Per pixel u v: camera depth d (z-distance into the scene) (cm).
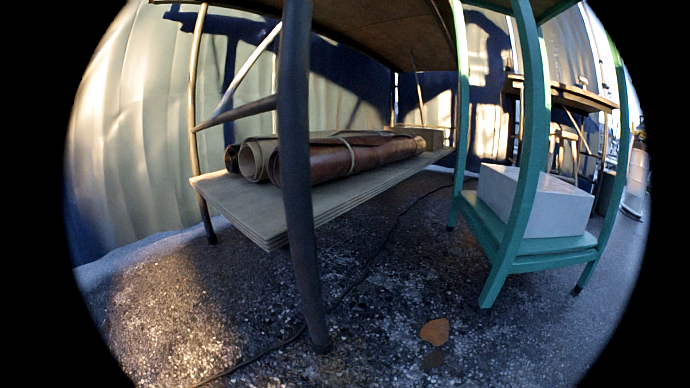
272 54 70.8
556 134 70.2
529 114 19.9
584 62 56.9
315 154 29.7
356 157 37.2
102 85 16.4
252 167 38.4
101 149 22.6
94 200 21.8
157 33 27.2
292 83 14.0
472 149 143.2
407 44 89.9
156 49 30.0
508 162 116.3
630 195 44.7
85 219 17.9
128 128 30.9
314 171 29.4
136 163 36.2
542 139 19.4
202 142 56.5
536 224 28.2
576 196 24.1
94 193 21.8
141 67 27.9
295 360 23.1
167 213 48.0
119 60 18.9
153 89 34.9
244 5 40.0
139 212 38.5
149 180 41.3
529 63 17.0
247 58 61.7
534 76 17.0
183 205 53.4
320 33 72.0
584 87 59.4
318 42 89.4
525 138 21.6
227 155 42.1
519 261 26.1
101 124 20.7
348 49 109.8
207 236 51.6
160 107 39.4
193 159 44.2
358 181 39.0
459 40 44.6
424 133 89.6
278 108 15.0
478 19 103.5
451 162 156.1
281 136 15.4
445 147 120.5
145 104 34.2
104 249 24.5
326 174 32.0
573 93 52.7
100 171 23.4
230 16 47.9
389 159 49.3
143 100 33.1
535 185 21.5
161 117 40.8
